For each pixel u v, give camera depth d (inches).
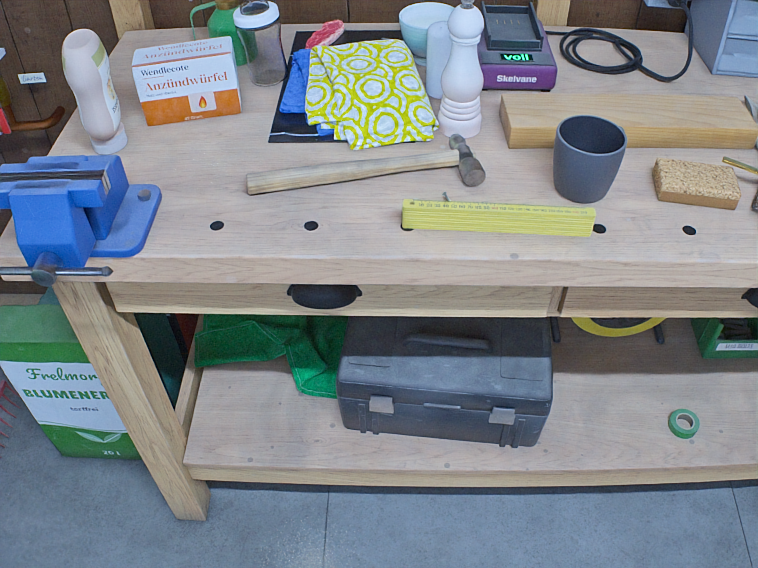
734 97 39.55
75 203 29.49
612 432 53.82
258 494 61.23
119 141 38.79
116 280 34.36
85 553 57.07
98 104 35.89
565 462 52.15
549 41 47.23
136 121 41.26
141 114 41.79
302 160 37.95
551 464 52.09
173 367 64.54
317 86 39.64
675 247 32.68
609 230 33.58
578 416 54.99
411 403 50.38
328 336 60.54
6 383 66.53
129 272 33.90
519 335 51.86
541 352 50.70
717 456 51.79
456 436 53.23
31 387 55.09
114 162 33.76
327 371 58.54
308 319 62.36
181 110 40.37
